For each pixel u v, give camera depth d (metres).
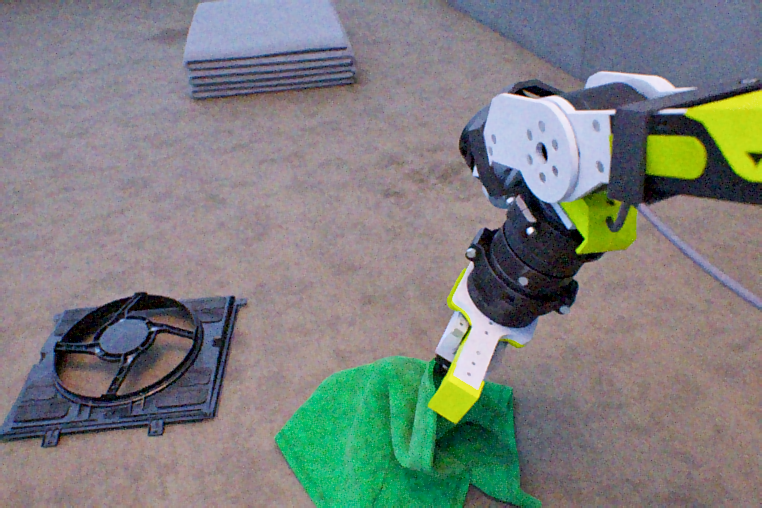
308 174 1.082
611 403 0.649
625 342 0.718
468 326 0.488
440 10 1.836
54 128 1.288
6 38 1.790
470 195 0.996
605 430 0.623
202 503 0.583
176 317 0.795
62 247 0.938
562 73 1.388
